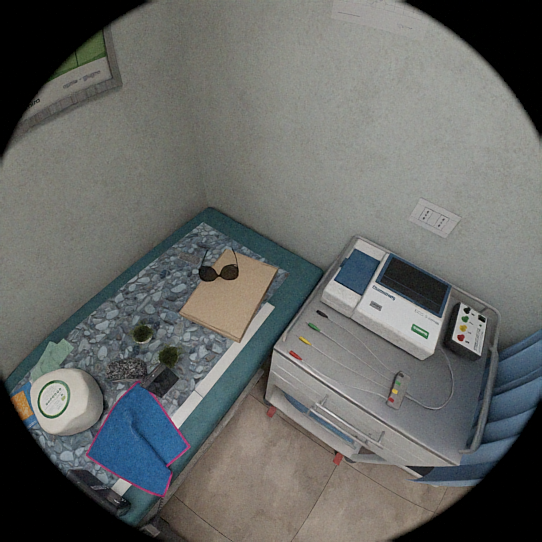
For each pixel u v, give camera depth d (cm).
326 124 67.8
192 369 76.2
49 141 58.2
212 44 69.1
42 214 66.1
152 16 60.5
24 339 76.7
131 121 75.6
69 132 61.6
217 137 94.6
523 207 51.4
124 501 51.8
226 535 96.9
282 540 97.0
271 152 85.1
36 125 52.9
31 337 79.1
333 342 63.5
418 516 102.0
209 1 59.3
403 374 58.1
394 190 69.1
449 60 42.6
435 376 59.3
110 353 76.8
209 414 69.3
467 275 71.8
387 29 44.9
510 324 72.2
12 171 53.0
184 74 81.6
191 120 95.1
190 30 69.1
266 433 125.5
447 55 42.1
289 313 89.7
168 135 90.2
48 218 68.2
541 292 59.7
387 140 61.4
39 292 75.6
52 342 76.4
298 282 97.5
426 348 57.5
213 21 63.5
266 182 95.7
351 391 56.7
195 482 109.9
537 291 60.4
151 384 61.4
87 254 85.9
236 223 114.4
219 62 72.3
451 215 63.0
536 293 60.9
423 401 55.8
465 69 41.9
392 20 43.1
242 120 82.8
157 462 59.8
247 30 61.0
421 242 74.5
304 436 125.5
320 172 79.3
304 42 56.1
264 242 108.6
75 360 74.3
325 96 62.8
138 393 70.6
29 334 77.9
